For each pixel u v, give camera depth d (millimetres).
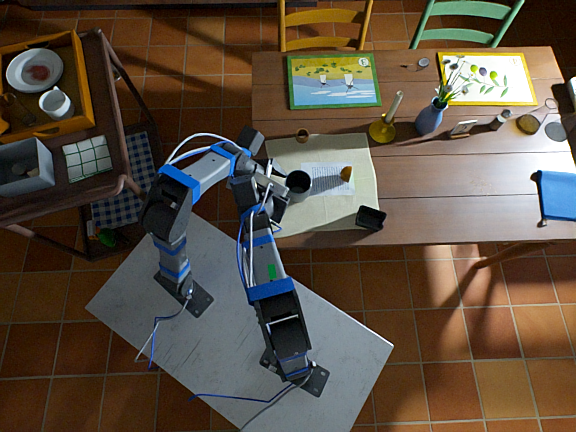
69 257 1824
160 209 691
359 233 1100
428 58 1342
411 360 1672
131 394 1610
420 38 1592
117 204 1784
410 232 1103
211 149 843
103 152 1202
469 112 1260
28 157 1192
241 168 890
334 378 950
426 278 1806
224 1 2308
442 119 1248
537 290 1792
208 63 2267
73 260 1822
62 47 1357
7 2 2429
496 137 1225
